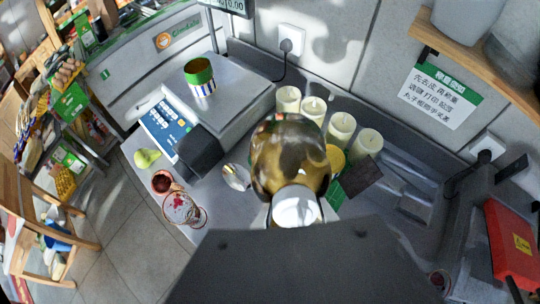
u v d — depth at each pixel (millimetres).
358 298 52
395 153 616
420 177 575
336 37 542
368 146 528
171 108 581
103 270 720
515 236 287
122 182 1170
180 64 1596
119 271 774
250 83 596
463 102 429
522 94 213
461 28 310
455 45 247
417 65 449
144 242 968
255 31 707
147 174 493
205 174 509
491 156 418
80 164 940
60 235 460
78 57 809
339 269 68
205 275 64
